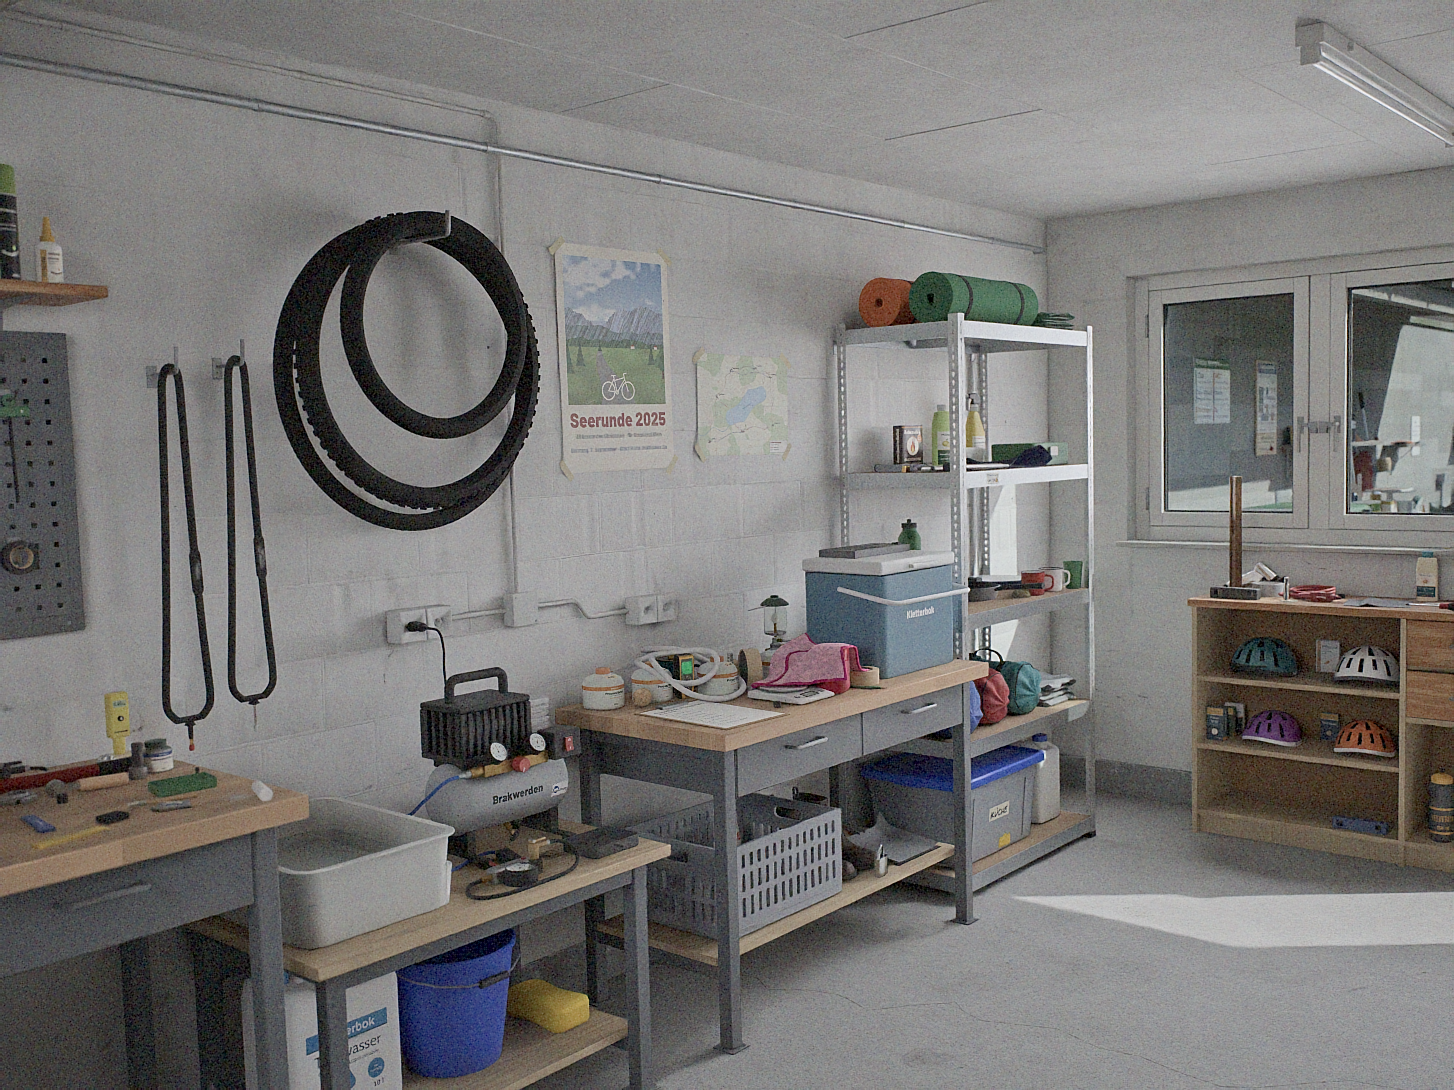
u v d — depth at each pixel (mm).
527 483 3467
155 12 2620
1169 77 3312
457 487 3143
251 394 2880
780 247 4215
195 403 2787
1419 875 4409
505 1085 2830
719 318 4008
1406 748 4473
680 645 3921
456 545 3301
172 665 2767
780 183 4206
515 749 3020
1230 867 4541
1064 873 4527
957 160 4240
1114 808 5289
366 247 2885
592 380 3623
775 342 4210
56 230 2568
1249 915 4090
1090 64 3175
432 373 3233
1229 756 5161
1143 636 5376
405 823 2783
